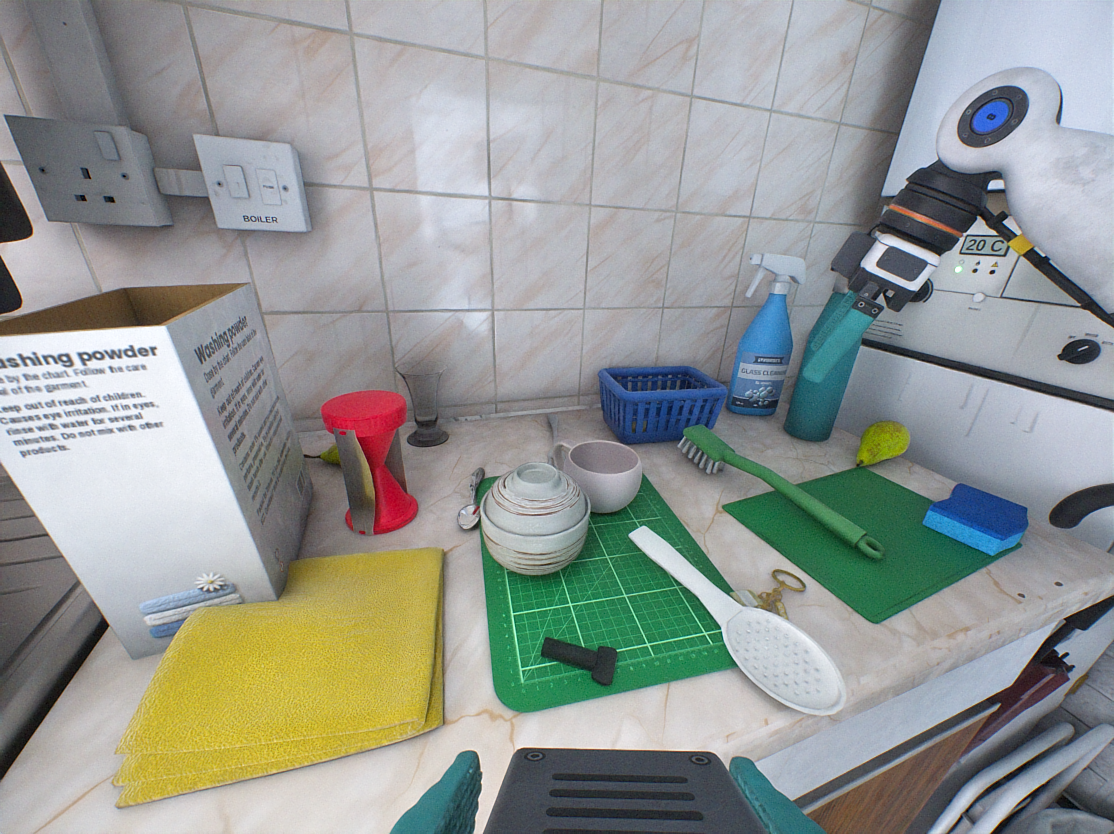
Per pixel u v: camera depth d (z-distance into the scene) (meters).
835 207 0.798
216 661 0.283
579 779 0.056
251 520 0.306
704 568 0.411
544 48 0.544
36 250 0.461
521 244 0.631
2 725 0.248
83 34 0.398
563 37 0.547
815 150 0.736
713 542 0.453
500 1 0.511
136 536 0.273
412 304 0.613
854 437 0.717
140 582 0.285
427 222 0.578
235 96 0.466
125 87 0.436
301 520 0.429
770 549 0.447
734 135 0.676
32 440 0.235
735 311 0.816
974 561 0.442
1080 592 0.416
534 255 0.644
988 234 0.624
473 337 0.663
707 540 0.455
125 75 0.433
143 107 0.446
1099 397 0.536
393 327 0.617
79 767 0.245
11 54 0.403
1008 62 0.556
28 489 0.242
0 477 0.482
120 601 0.285
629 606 0.365
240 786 0.241
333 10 0.465
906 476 0.603
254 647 0.295
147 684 0.290
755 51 0.636
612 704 0.292
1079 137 0.287
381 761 0.255
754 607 0.362
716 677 0.314
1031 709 0.736
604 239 0.671
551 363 0.726
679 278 0.745
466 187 0.577
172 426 0.257
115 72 0.430
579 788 0.054
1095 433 0.537
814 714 0.286
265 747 0.251
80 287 0.485
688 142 0.656
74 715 0.270
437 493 0.511
